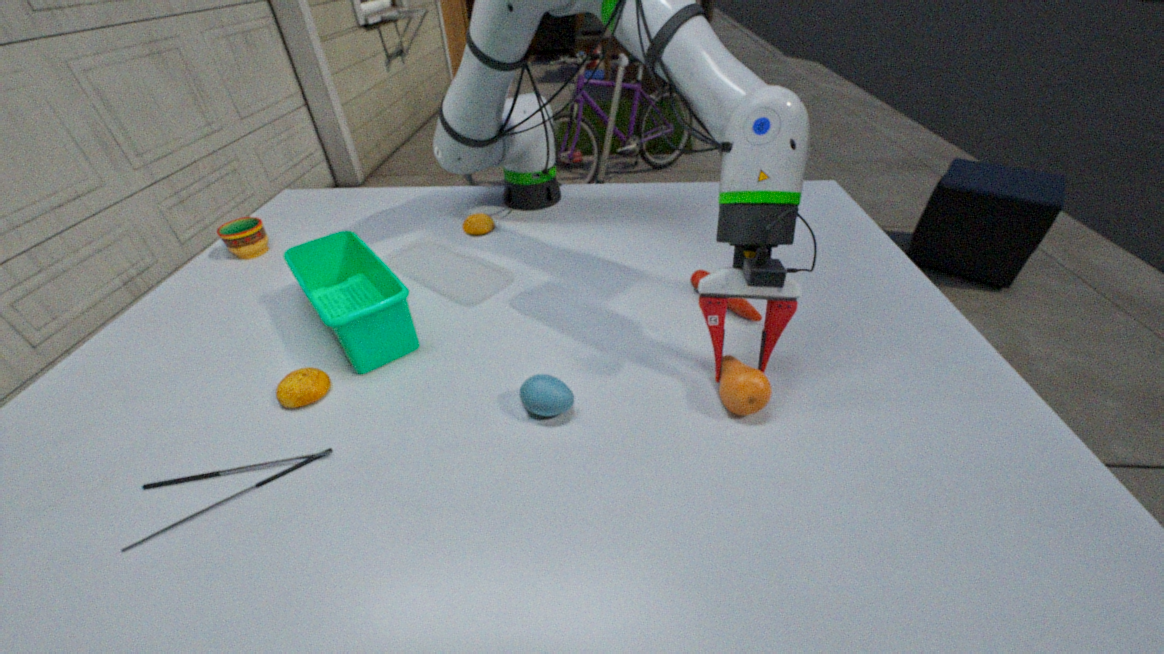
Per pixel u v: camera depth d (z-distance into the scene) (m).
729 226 0.615
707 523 0.543
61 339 1.642
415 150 3.798
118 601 0.503
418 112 4.244
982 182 1.950
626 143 2.947
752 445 0.623
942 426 0.633
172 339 0.854
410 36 4.045
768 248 0.624
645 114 2.973
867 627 0.454
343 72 3.059
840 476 0.582
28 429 0.699
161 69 1.985
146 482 0.618
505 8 0.700
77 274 1.687
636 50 0.766
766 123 0.565
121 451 0.660
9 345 1.498
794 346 0.768
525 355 0.779
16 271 1.512
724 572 0.500
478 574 0.509
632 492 0.577
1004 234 1.912
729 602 0.477
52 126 1.600
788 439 0.627
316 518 0.568
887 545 0.514
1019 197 1.832
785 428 0.642
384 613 0.483
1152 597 0.462
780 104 0.557
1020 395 0.668
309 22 2.679
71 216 1.665
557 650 0.451
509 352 0.787
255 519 0.571
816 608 0.469
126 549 0.545
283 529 0.559
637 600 0.482
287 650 0.460
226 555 0.537
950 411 0.651
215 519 0.573
